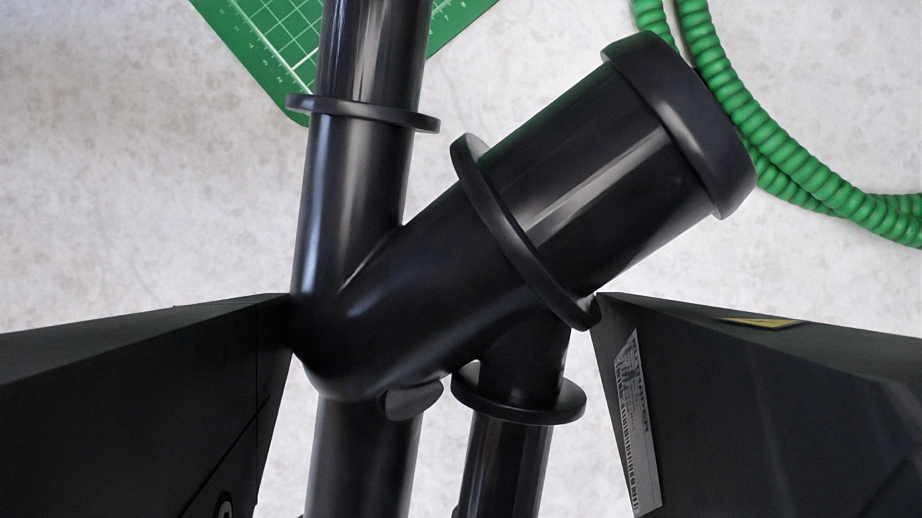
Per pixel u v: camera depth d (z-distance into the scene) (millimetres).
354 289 120
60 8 294
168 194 294
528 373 117
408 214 299
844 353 60
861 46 309
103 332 74
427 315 113
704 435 79
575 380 301
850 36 309
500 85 302
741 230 305
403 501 130
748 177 104
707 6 292
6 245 291
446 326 114
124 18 295
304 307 123
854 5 309
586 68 303
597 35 304
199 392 83
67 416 54
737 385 70
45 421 51
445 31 299
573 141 104
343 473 124
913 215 297
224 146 296
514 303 112
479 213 103
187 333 79
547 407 115
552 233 105
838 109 308
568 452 300
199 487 83
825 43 309
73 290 292
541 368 118
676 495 89
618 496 301
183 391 78
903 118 310
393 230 125
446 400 298
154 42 295
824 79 308
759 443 65
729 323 83
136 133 294
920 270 309
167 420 74
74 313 292
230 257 295
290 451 295
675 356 89
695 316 91
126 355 64
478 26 302
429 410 298
